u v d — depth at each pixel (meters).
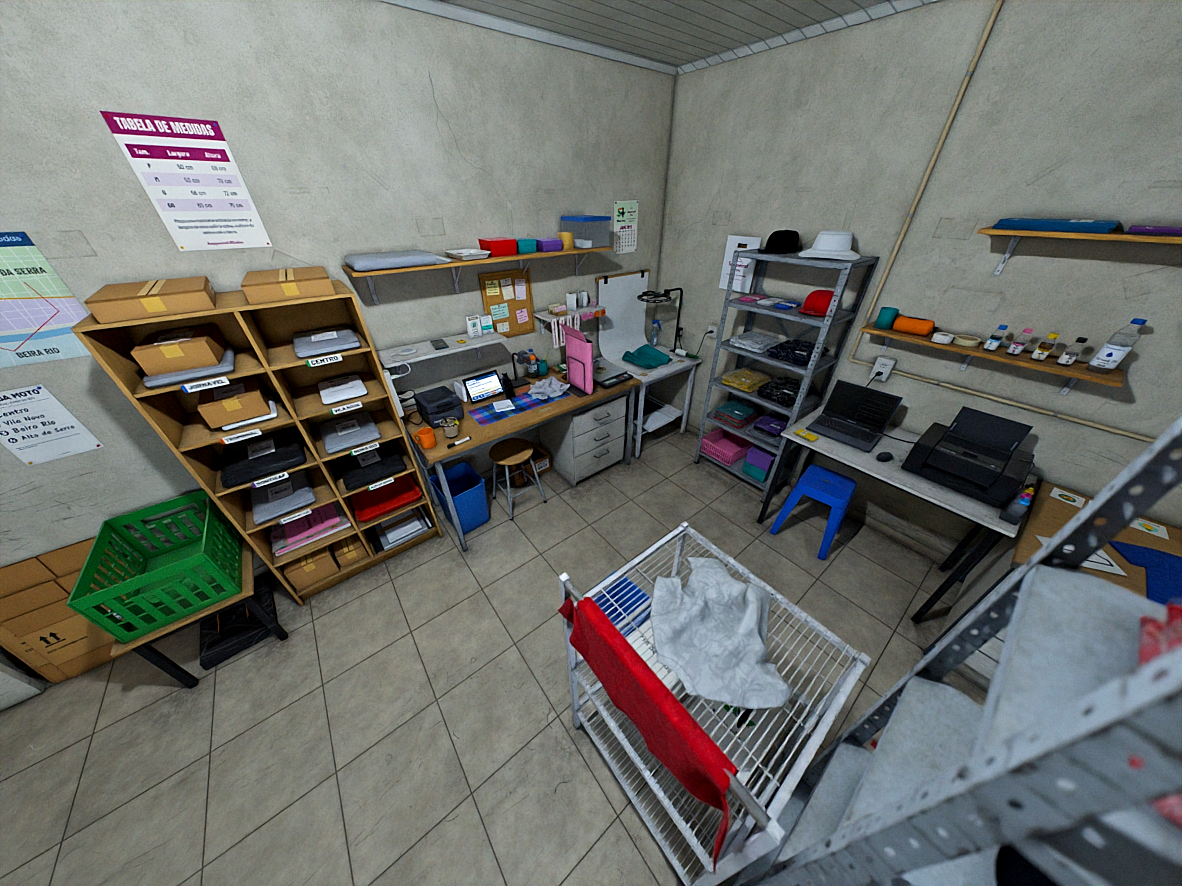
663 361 2.980
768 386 2.386
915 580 2.141
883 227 1.889
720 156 2.390
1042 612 0.413
